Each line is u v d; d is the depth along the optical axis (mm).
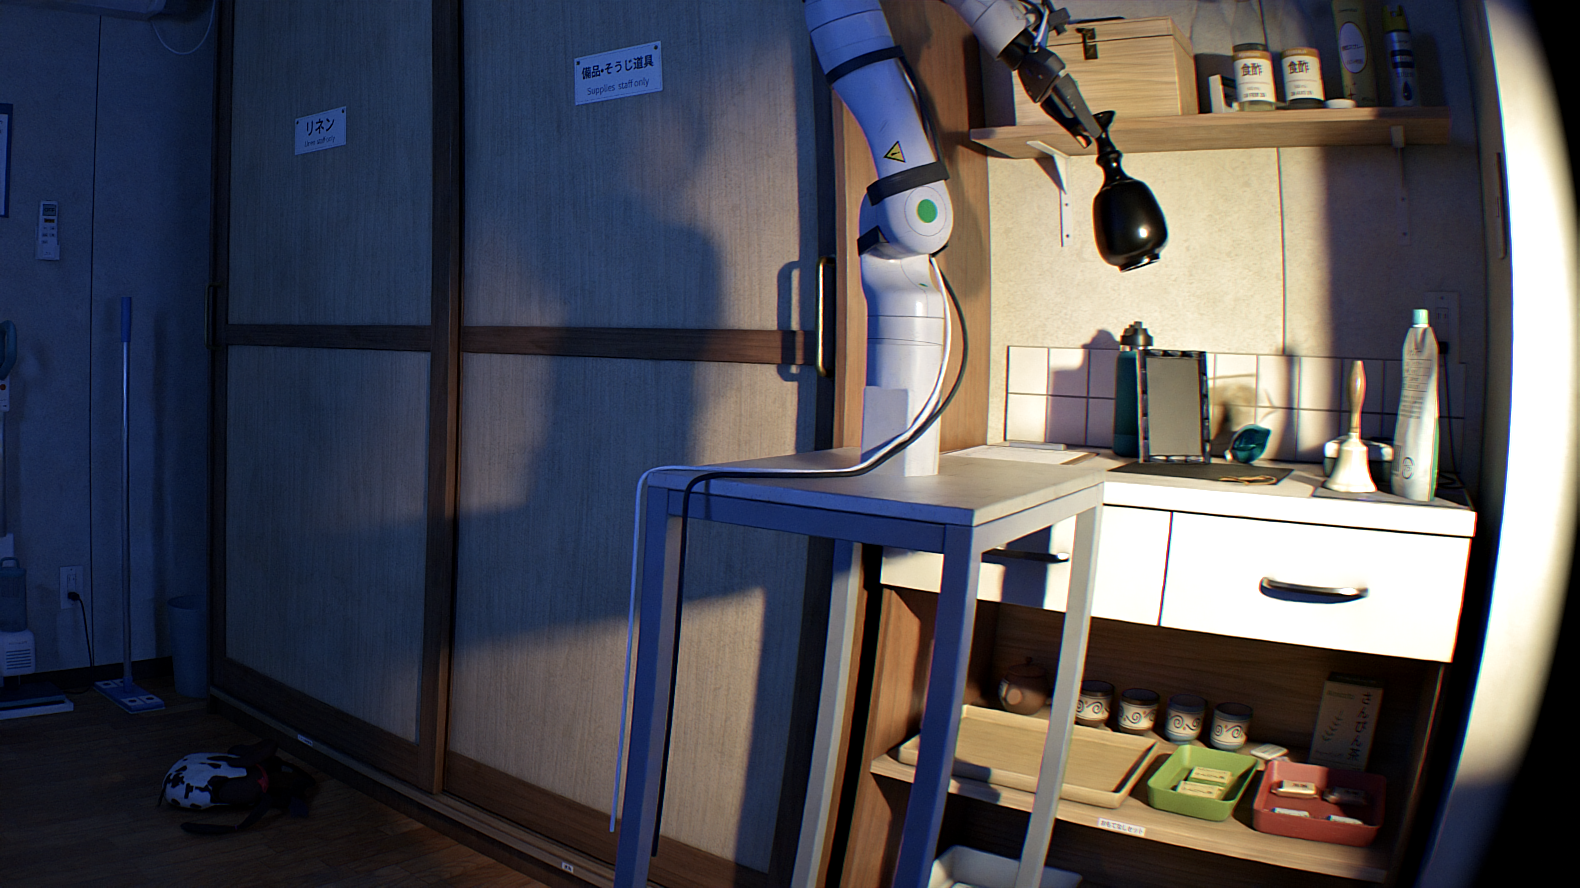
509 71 2112
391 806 2370
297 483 2663
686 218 1775
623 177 1886
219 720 2949
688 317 1777
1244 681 1310
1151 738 1331
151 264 3272
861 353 1500
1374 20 1089
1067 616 1148
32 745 2691
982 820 1716
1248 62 1207
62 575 3143
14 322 3055
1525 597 621
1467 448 987
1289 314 1281
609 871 1854
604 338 1922
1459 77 962
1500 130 683
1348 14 1049
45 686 3013
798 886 1453
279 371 2724
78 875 1996
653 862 1791
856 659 1542
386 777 2354
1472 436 979
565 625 2002
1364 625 854
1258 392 1327
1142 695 1436
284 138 2701
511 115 2111
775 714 1614
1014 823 1658
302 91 2636
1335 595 878
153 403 3291
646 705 1196
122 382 3071
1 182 3007
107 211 3191
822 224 1551
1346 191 1176
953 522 900
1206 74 1382
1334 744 1083
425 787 2259
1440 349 1008
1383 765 1036
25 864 2025
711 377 1739
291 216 2677
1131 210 1135
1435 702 757
